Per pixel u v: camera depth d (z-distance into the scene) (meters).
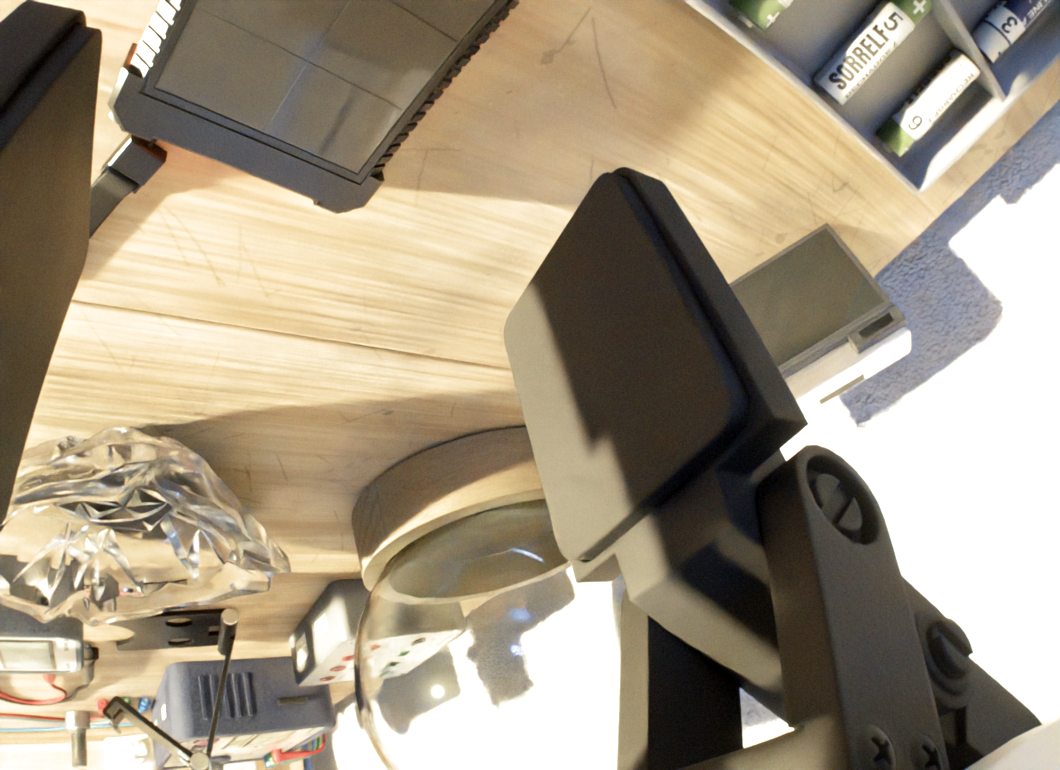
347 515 0.377
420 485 0.328
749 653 0.058
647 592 0.060
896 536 0.349
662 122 0.209
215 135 0.149
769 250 0.284
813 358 0.263
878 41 0.179
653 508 0.062
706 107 0.208
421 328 0.261
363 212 0.205
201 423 0.267
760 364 0.055
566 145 0.206
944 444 0.333
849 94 0.194
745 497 0.055
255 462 0.304
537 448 0.078
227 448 0.288
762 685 0.059
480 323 0.269
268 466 0.310
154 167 0.160
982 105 0.221
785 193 0.255
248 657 0.569
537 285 0.084
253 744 0.591
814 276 0.272
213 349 0.234
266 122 0.151
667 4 0.171
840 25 0.185
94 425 0.246
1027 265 0.300
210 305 0.216
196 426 0.268
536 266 0.251
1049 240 0.290
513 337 0.088
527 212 0.226
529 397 0.082
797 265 0.278
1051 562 0.273
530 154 0.206
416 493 0.327
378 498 0.342
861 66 0.186
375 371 0.275
